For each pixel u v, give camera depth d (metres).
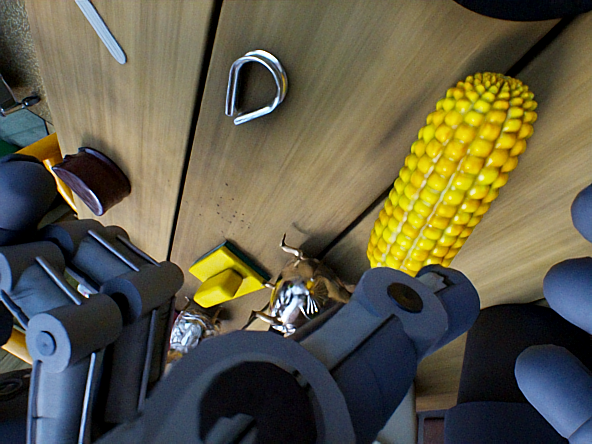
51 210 2.457
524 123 0.111
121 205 0.333
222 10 0.155
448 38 0.130
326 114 0.174
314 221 0.238
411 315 0.053
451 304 0.063
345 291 0.248
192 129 0.224
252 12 0.151
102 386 0.102
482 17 0.121
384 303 0.054
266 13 0.149
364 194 0.203
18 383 0.136
